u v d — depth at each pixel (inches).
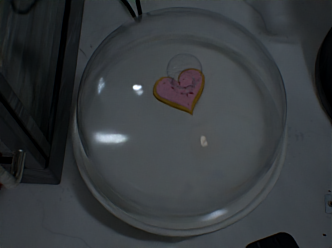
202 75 24.73
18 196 26.43
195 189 23.13
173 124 24.20
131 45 25.43
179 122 24.23
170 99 24.24
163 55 25.44
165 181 23.26
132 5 30.29
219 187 23.17
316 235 25.77
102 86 24.86
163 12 30.13
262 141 23.91
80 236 25.74
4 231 25.84
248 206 22.72
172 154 23.69
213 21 29.92
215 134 24.03
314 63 28.99
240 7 30.23
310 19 29.94
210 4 30.31
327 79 26.97
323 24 29.83
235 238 25.70
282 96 28.31
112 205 22.77
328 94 26.90
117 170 23.43
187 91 24.36
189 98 24.27
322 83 27.22
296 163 27.02
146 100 24.61
